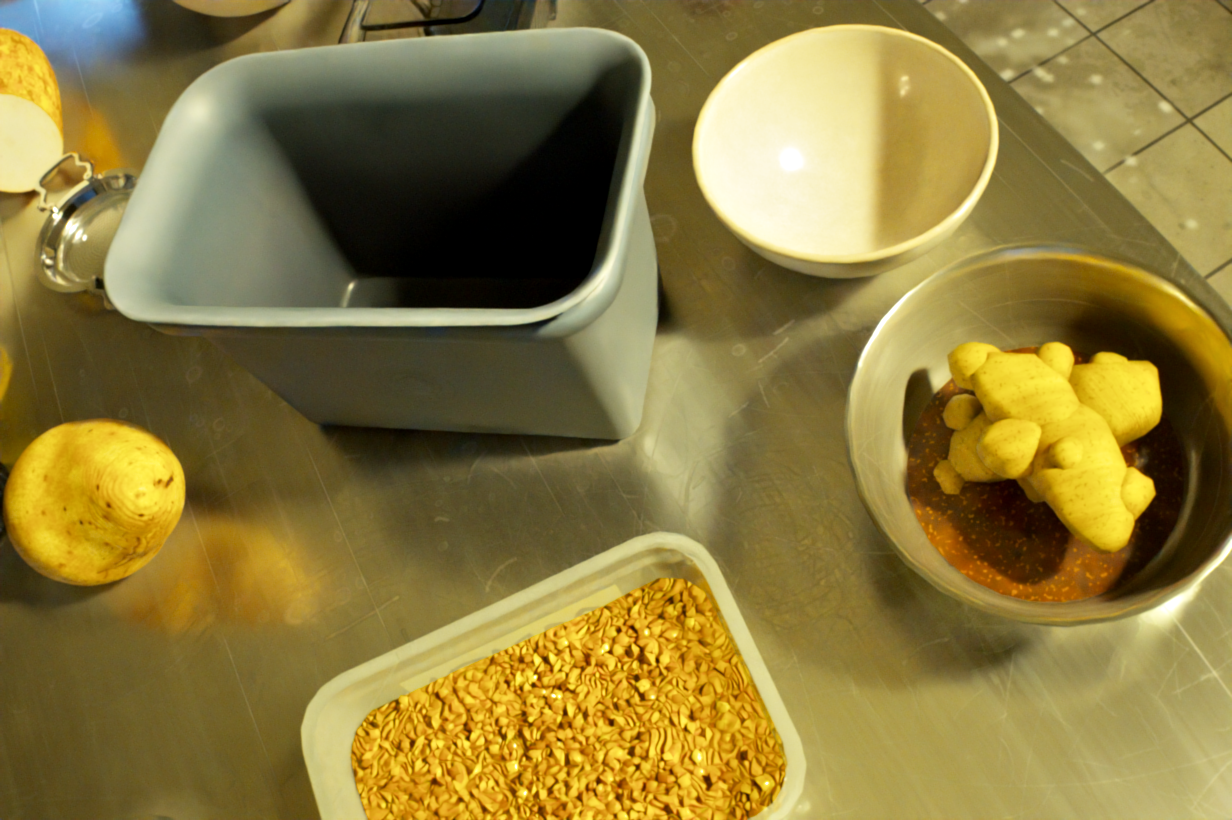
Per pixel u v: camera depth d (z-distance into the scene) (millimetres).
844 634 447
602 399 466
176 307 433
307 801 471
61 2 794
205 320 417
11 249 680
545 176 488
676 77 599
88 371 614
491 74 451
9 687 535
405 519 521
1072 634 423
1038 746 408
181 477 509
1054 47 1553
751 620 459
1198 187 1397
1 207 702
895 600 447
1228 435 400
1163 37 1514
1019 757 408
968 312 455
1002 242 506
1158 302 422
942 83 496
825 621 451
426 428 529
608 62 432
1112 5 1562
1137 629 416
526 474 515
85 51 755
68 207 667
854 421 426
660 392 517
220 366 590
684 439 503
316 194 533
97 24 766
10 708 530
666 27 617
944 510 444
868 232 517
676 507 490
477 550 504
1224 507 387
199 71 707
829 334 508
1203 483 412
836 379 497
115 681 521
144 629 530
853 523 466
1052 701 414
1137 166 1434
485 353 442
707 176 498
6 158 677
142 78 721
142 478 470
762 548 472
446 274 569
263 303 519
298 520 535
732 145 521
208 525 547
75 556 495
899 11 582
